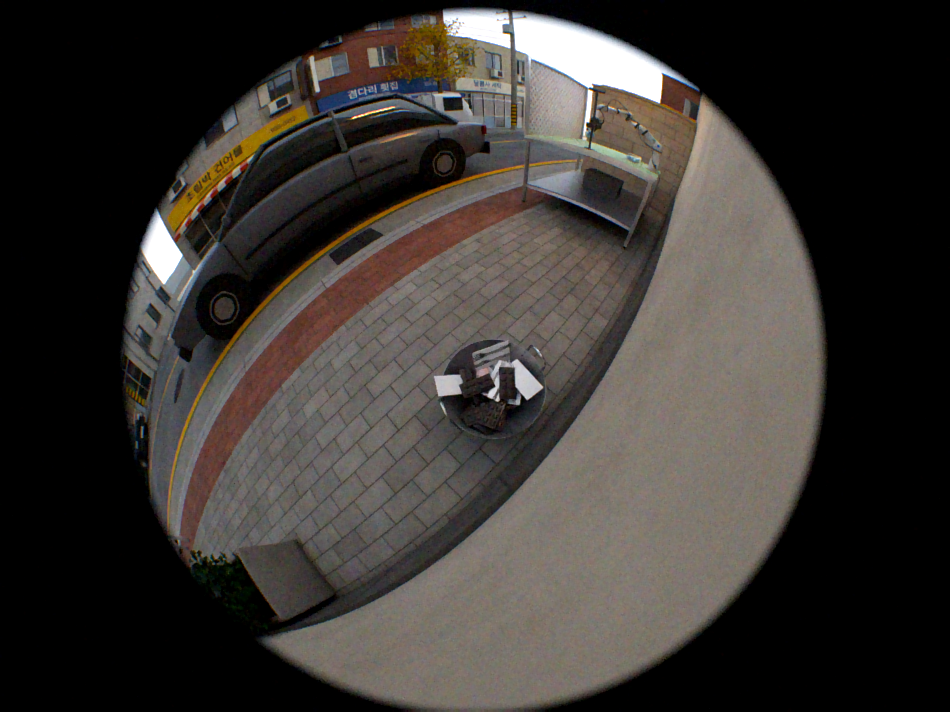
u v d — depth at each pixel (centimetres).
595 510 11.8
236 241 89.0
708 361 9.4
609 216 134.4
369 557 62.8
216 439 82.3
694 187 34.6
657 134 103.0
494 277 128.6
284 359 110.9
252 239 102.5
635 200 165.2
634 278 128.5
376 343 111.1
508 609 7.7
